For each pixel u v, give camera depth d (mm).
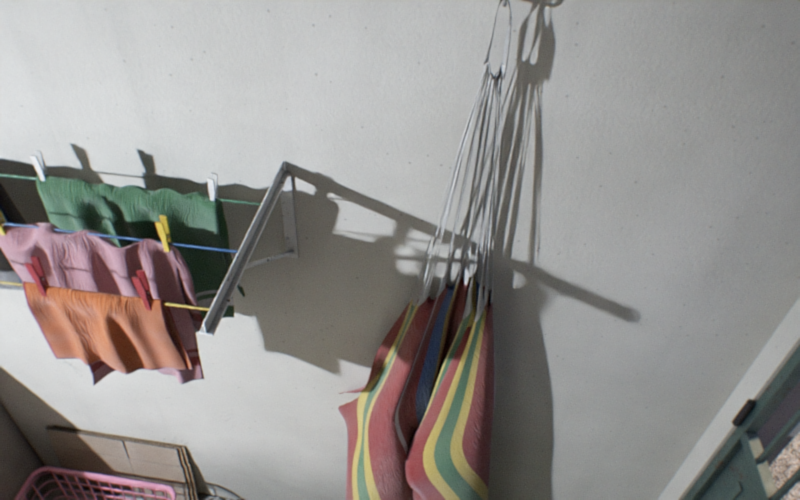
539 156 1169
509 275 1384
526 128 1133
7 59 1201
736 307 1347
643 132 1104
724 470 1572
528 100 1096
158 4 1079
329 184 1288
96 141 1304
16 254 1124
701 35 978
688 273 1303
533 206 1248
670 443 1714
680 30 978
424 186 1255
